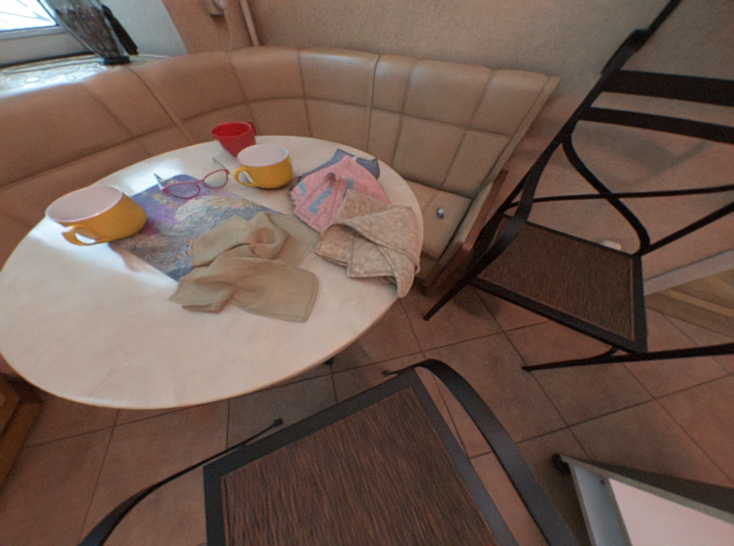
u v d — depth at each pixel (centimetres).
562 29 58.2
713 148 61.6
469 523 38.5
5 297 33.3
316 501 40.2
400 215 37.1
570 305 63.8
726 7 46.4
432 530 38.3
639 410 84.4
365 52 78.2
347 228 37.3
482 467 74.6
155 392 25.9
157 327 30.6
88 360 28.0
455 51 71.2
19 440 77.4
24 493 70.6
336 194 39.8
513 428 81.0
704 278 120.7
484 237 79.4
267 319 31.3
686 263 86.8
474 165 84.3
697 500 40.6
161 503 69.4
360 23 77.2
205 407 84.6
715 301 112.3
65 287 34.4
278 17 87.9
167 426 81.0
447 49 71.7
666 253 87.4
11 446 75.4
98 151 66.2
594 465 57.7
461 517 39.1
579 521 67.3
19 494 70.5
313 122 101.8
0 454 72.8
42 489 71.1
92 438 78.9
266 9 87.8
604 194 67.4
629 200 79.8
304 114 99.7
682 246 83.0
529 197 56.0
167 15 73.6
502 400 86.2
